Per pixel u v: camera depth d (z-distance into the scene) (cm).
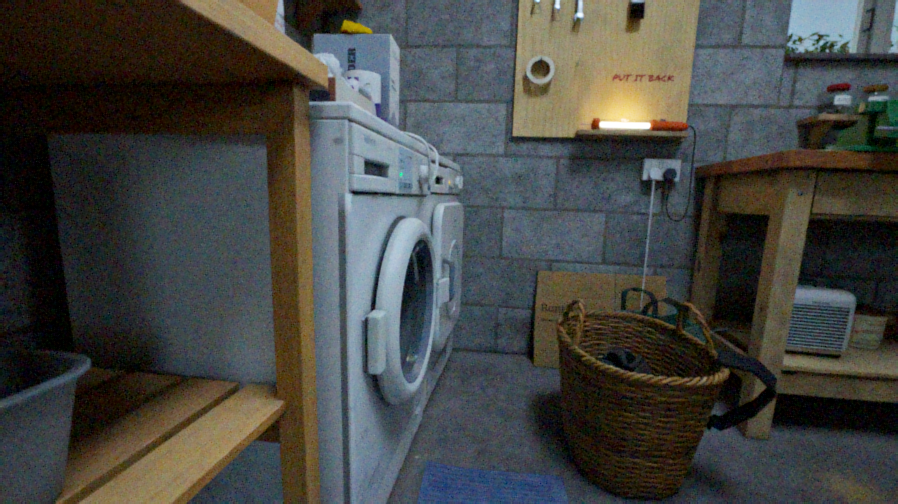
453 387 160.3
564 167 179.1
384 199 80.5
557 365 181.4
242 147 64.5
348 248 65.0
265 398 63.8
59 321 81.0
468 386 161.6
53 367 43.5
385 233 82.5
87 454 48.7
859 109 108.1
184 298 70.5
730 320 181.0
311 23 171.3
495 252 189.4
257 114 57.3
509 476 108.9
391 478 98.9
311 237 62.5
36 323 76.7
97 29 38.3
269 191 57.8
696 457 120.0
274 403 62.4
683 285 180.9
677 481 100.5
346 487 72.7
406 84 181.6
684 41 162.7
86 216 70.3
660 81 166.3
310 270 62.8
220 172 65.6
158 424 55.5
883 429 138.5
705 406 92.4
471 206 187.4
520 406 147.2
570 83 171.0
